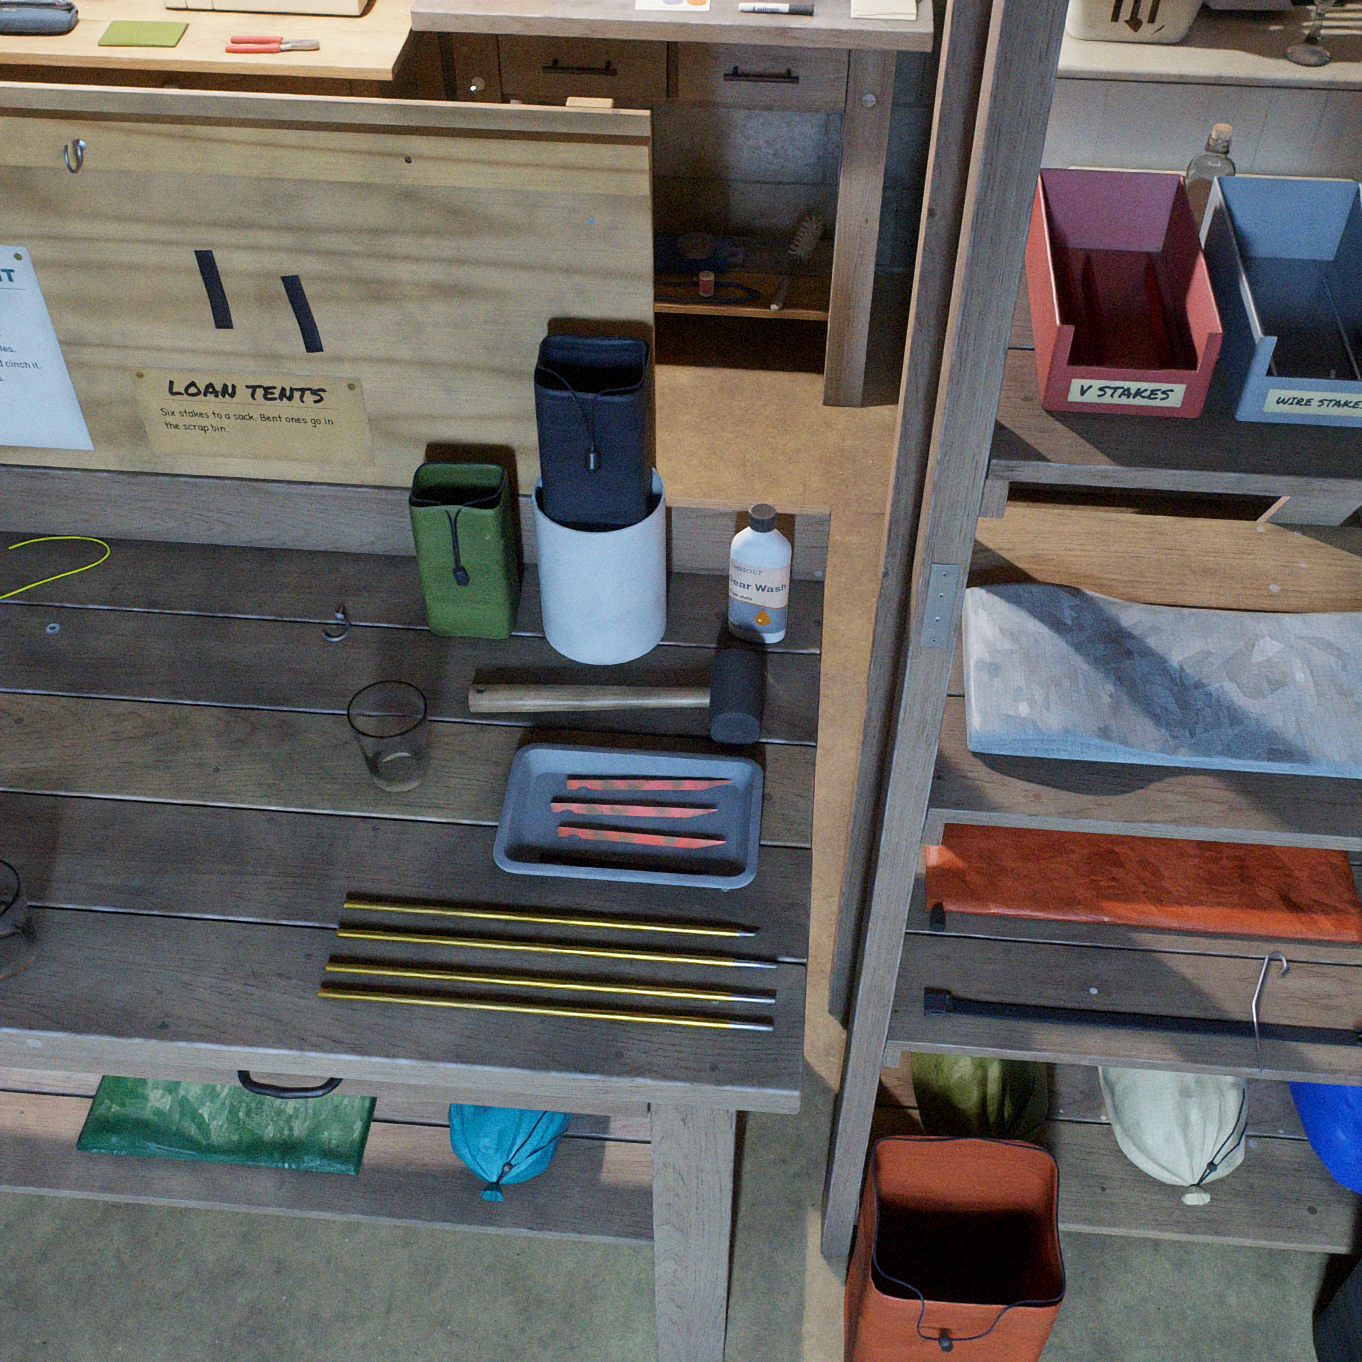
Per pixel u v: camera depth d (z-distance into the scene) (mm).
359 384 1719
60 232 1615
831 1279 2122
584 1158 2047
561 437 1571
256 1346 2057
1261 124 2642
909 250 3813
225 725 1698
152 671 1754
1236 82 2592
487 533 1673
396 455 1788
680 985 1473
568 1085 1420
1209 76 2588
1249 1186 2056
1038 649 1556
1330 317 1287
